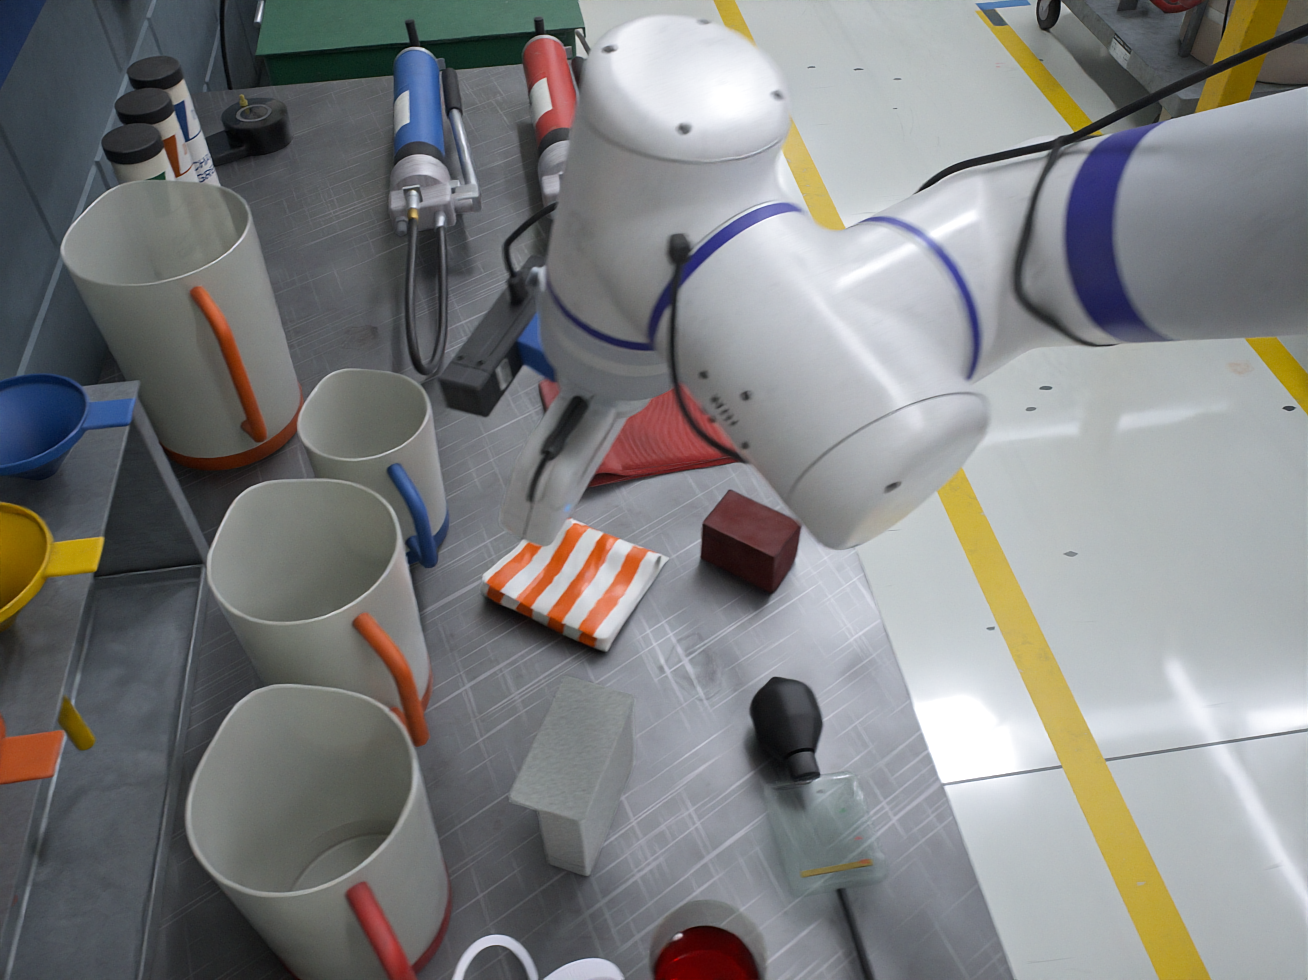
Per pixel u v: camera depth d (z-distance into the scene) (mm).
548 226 1398
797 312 487
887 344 482
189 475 1110
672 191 500
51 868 827
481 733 902
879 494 471
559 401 660
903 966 769
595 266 552
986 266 520
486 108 1608
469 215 1419
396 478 915
